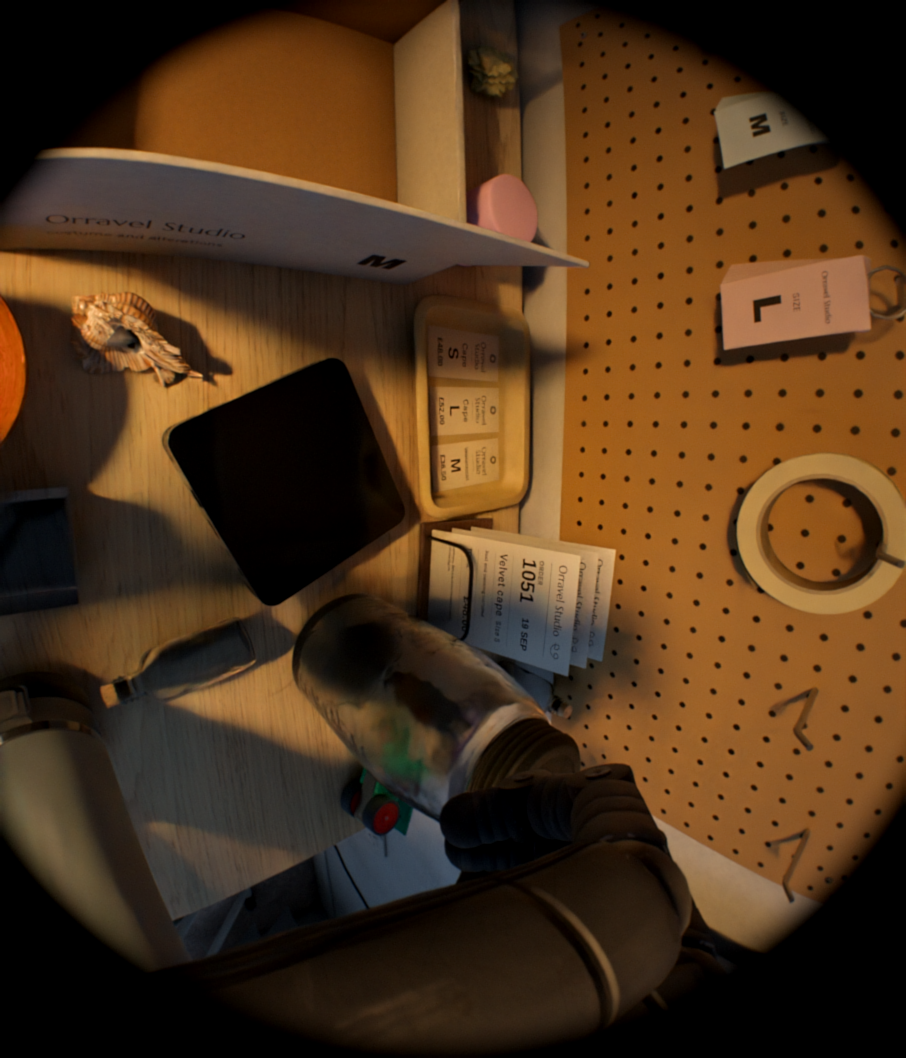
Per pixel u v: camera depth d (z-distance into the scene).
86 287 0.265
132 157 0.125
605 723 0.483
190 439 0.295
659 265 0.374
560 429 0.503
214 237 0.270
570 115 0.409
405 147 0.364
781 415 0.321
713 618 0.381
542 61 0.438
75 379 0.271
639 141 0.364
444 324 0.435
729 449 0.354
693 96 0.319
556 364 0.495
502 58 0.393
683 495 0.389
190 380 0.315
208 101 0.280
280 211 0.205
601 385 0.436
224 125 0.291
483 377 0.473
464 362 0.455
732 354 0.341
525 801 0.084
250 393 0.314
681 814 0.421
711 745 0.393
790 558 0.329
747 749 0.367
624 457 0.428
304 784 0.419
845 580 0.285
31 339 0.251
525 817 0.083
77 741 0.241
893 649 0.278
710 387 0.359
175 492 0.319
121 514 0.300
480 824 0.084
